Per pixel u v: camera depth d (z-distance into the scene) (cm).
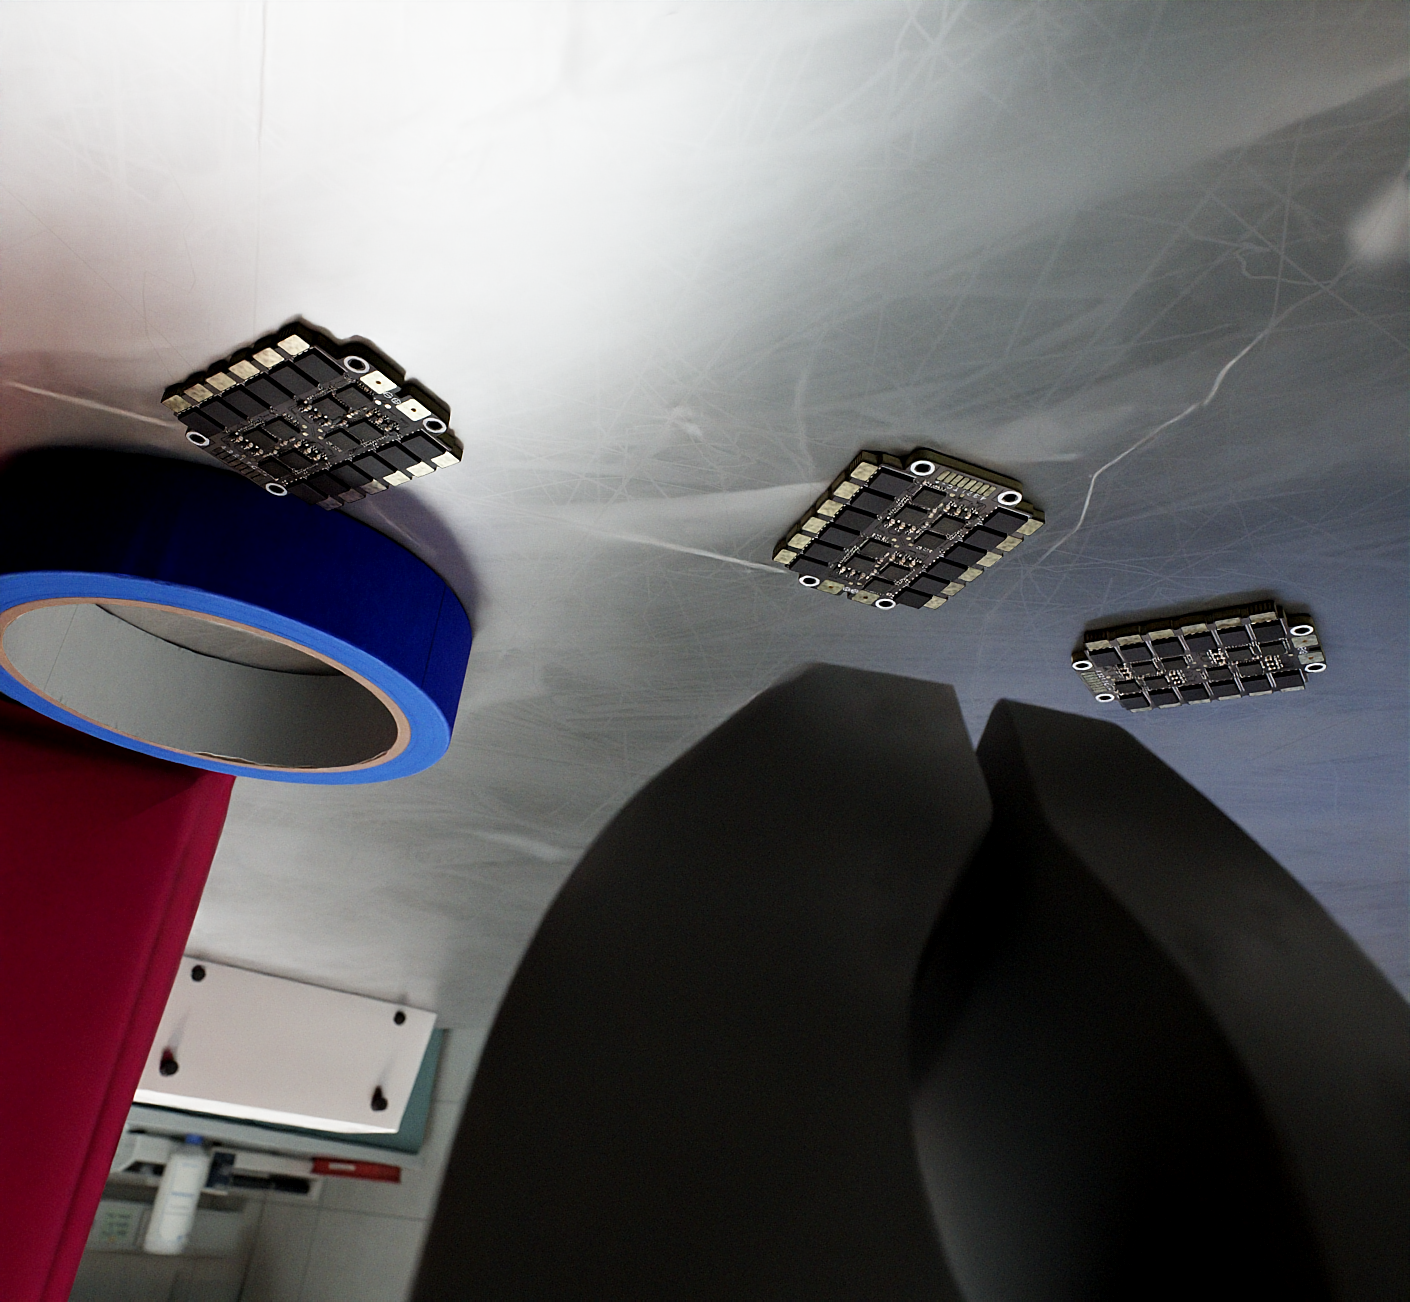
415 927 52.1
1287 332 15.3
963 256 14.7
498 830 38.0
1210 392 16.4
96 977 29.7
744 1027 6.9
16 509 20.8
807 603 22.9
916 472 18.4
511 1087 6.3
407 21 12.6
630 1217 5.8
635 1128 6.2
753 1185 6.1
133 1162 267.6
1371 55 11.8
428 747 25.2
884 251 14.8
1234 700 24.7
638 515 20.7
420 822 38.1
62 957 29.5
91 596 20.3
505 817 36.8
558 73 13.0
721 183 14.1
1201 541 19.7
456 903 47.4
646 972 7.1
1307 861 32.9
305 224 15.4
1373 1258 6.3
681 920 7.5
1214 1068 7.6
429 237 15.3
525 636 25.4
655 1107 6.3
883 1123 6.5
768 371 17.0
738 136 13.5
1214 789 29.0
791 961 7.4
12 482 21.4
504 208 14.8
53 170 15.0
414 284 16.1
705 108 13.2
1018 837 10.1
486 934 51.9
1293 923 8.8
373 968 61.9
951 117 13.0
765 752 9.7
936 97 12.8
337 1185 332.5
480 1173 5.9
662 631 24.5
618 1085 6.4
